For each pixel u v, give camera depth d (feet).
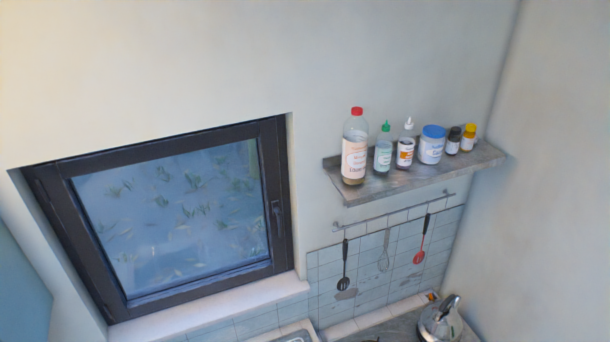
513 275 5.349
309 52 3.645
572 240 4.336
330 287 5.827
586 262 4.226
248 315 5.463
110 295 4.586
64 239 4.029
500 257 5.516
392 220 5.529
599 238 4.017
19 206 3.406
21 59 2.806
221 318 5.061
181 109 3.486
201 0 3.053
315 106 3.999
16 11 2.636
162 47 3.138
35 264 3.785
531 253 4.954
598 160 3.840
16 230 3.517
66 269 4.029
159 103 3.381
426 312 5.785
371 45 3.849
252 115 3.787
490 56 4.514
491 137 5.153
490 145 4.796
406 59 4.097
